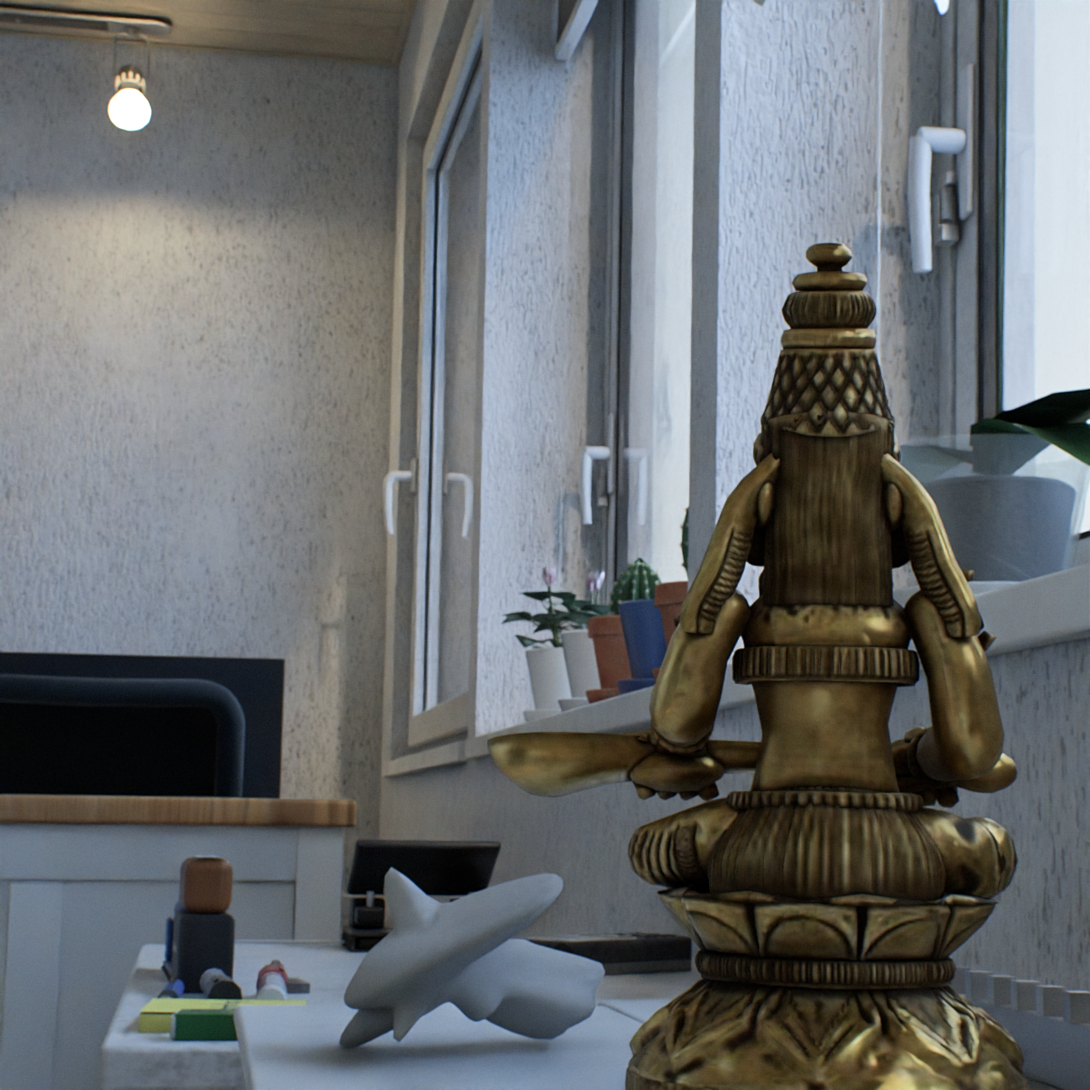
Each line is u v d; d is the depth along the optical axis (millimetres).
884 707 404
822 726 401
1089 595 965
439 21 4133
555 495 3267
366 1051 497
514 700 3221
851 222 1787
